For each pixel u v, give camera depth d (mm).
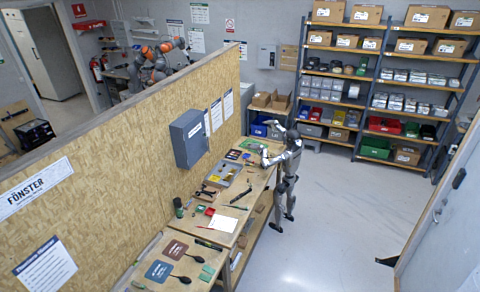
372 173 4144
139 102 1633
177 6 4561
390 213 3490
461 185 1908
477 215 1615
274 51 4245
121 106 1540
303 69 3912
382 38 3684
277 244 3123
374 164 4325
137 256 1967
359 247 3082
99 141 1441
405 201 3661
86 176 1414
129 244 1854
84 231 1479
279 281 2763
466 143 1869
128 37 5169
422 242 2379
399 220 3396
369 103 3775
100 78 5499
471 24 2973
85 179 1412
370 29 3682
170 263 1955
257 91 4842
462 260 1659
